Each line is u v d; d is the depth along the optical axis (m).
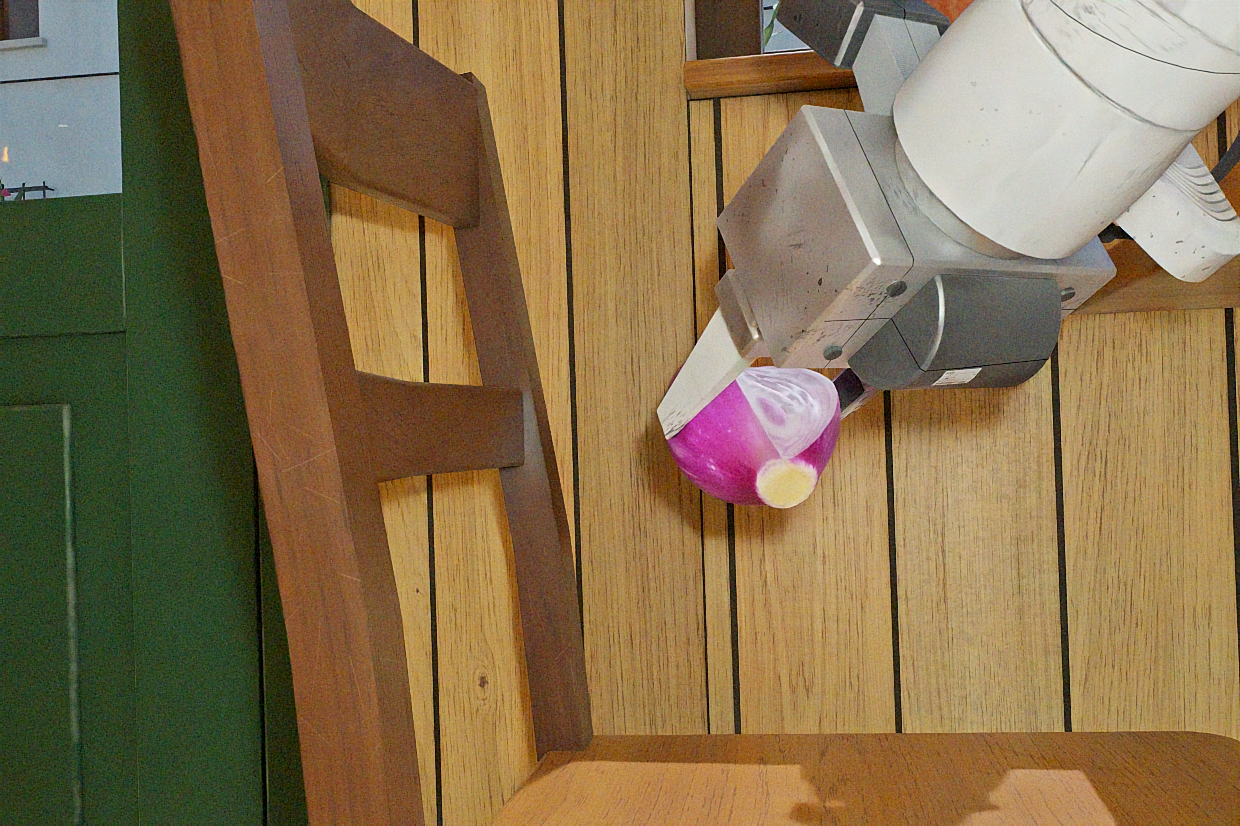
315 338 0.400
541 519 0.708
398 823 0.402
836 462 0.940
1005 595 0.917
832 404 0.477
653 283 0.967
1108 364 0.905
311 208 0.420
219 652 1.032
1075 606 0.908
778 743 0.706
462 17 0.997
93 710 1.066
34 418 1.070
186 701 1.037
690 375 0.450
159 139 1.045
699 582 0.958
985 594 0.919
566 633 0.705
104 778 1.063
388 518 1.005
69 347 1.072
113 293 1.053
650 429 0.966
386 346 1.007
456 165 0.686
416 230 1.003
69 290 1.061
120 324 1.052
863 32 0.404
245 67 0.404
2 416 1.076
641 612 0.967
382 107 0.602
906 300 0.373
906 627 0.930
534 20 0.986
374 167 0.592
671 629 0.962
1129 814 0.561
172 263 1.042
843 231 0.358
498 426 0.673
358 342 1.011
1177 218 0.374
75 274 1.060
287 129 0.412
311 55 0.494
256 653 1.026
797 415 0.474
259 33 0.405
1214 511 0.891
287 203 0.402
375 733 0.397
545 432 0.725
